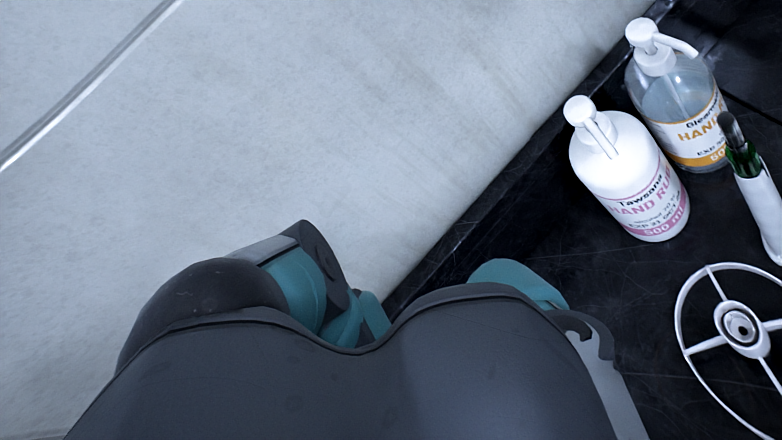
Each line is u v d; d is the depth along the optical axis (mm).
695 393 439
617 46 545
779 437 413
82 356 382
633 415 116
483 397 71
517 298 86
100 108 328
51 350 370
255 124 383
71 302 364
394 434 70
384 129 443
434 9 425
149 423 68
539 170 527
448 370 74
